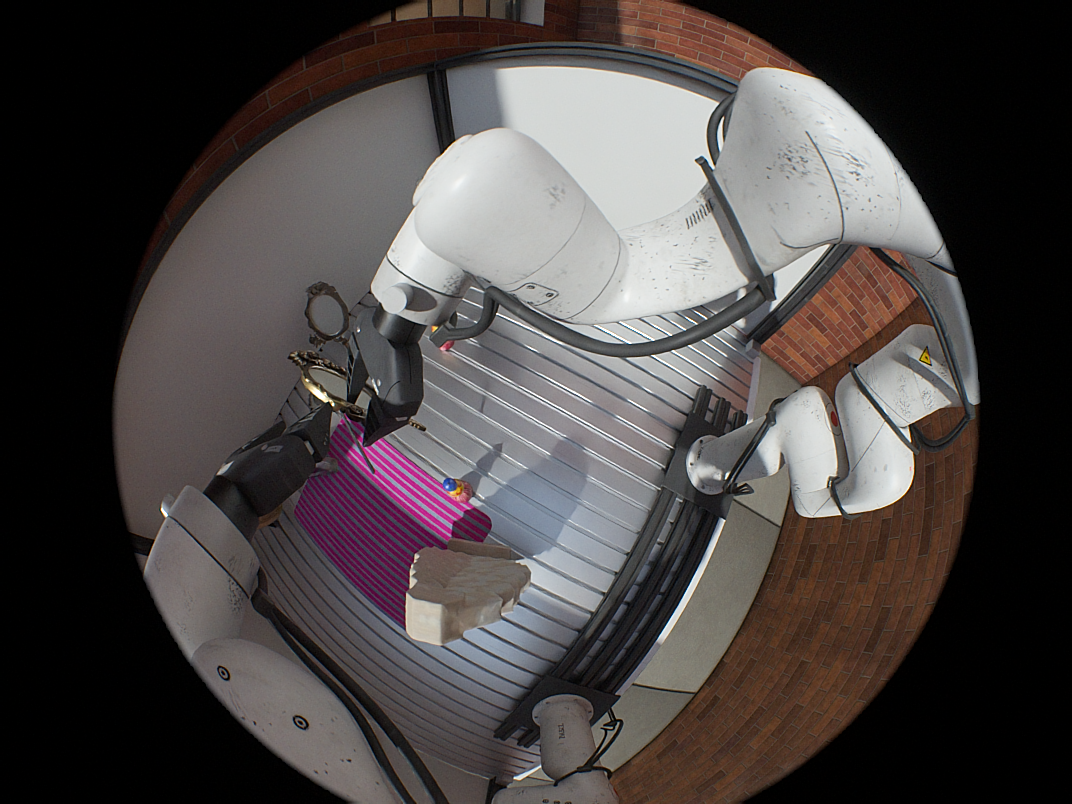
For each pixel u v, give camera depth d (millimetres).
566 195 88
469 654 388
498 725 314
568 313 153
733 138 52
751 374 619
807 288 378
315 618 366
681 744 539
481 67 235
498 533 480
